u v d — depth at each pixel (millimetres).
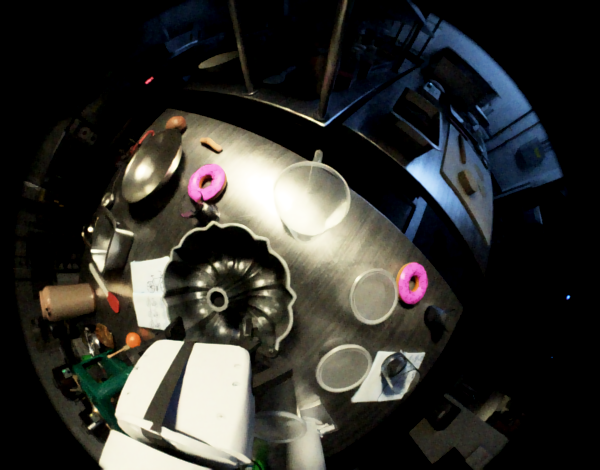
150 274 332
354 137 353
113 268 284
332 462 1101
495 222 899
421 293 322
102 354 236
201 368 87
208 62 270
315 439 243
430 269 361
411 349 351
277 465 314
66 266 647
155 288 335
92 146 411
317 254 354
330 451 326
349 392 342
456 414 592
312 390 340
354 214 360
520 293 667
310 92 317
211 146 341
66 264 657
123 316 330
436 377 1197
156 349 93
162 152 337
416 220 988
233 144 361
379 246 359
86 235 232
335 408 338
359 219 360
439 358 1209
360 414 338
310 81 276
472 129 353
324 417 320
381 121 337
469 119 344
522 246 658
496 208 875
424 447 582
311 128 360
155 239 346
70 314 166
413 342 352
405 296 323
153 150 318
